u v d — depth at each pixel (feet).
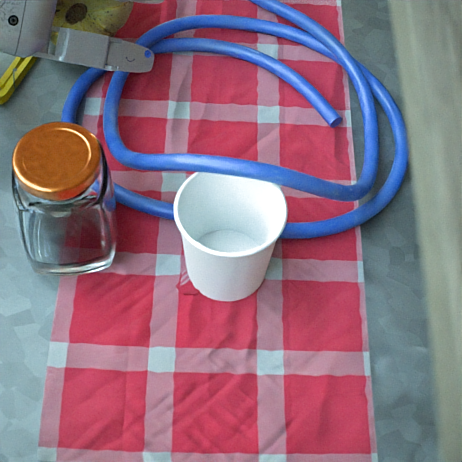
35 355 2.109
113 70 2.362
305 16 2.661
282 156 2.453
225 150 2.460
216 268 2.052
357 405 2.054
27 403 2.040
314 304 2.201
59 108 2.536
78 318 2.164
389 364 2.117
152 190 2.380
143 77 2.604
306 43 2.664
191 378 2.083
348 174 2.425
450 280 0.675
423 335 2.161
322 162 2.446
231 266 2.031
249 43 2.692
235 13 2.764
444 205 0.713
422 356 2.130
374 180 2.335
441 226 0.705
